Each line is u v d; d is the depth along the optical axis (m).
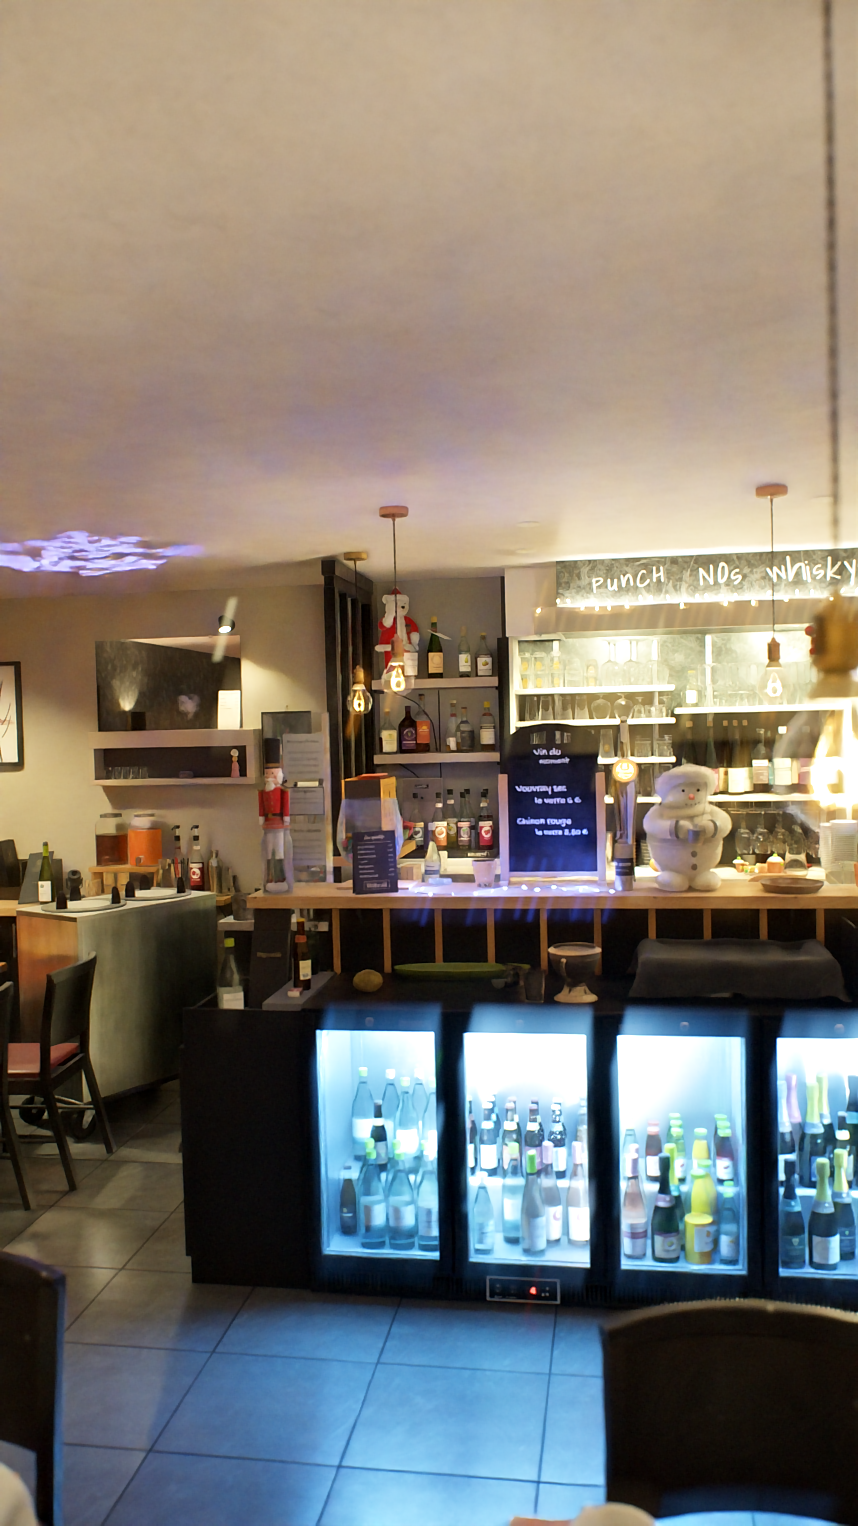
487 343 2.281
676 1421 1.777
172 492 3.634
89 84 1.329
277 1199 3.673
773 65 1.324
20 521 4.059
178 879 5.583
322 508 3.964
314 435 2.969
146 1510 2.637
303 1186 3.657
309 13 1.207
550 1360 3.228
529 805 4.161
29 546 4.605
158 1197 4.425
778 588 5.226
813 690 1.035
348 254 1.833
